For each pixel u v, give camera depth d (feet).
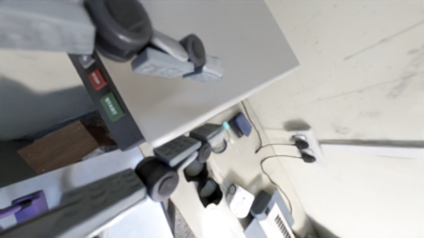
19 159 2.060
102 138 2.630
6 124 1.753
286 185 1.925
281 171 1.935
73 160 2.053
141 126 0.334
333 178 1.279
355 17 0.654
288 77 1.185
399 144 0.742
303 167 1.591
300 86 1.127
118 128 0.469
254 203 1.531
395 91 0.659
